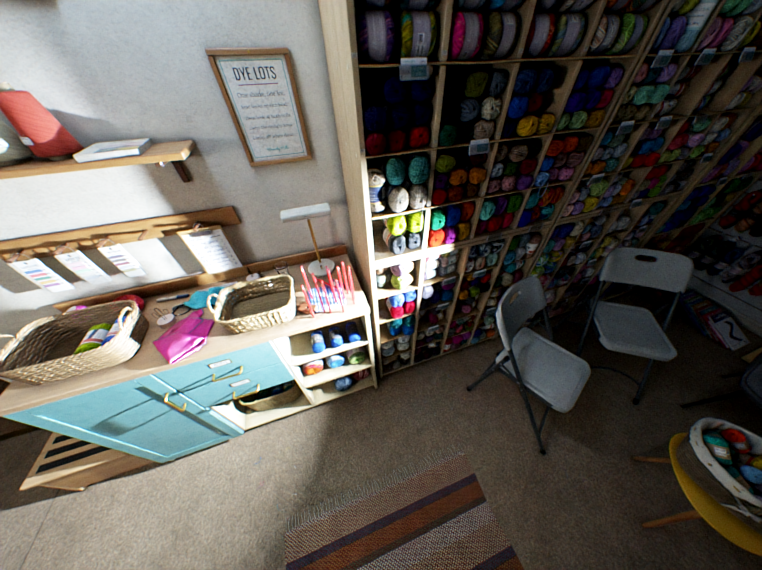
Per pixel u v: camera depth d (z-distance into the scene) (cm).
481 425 153.0
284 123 89.7
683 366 178.5
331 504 127.4
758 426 149.4
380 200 85.2
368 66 58.7
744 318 200.8
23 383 84.4
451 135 75.1
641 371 176.4
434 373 178.5
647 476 133.1
